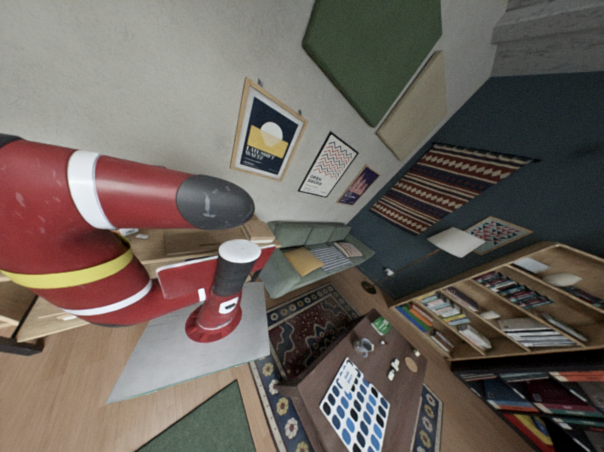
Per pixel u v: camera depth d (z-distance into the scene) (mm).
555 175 1217
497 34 1053
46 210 115
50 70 454
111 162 133
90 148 611
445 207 1696
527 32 983
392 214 2116
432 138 1749
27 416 594
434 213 1770
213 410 771
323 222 2205
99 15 426
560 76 1165
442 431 1064
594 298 1066
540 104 1236
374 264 2407
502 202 1424
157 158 736
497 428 1220
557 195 1219
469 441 1073
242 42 581
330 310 1610
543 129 1237
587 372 1009
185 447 659
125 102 563
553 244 1101
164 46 511
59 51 439
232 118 750
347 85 828
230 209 191
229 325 562
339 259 1911
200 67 581
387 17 681
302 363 1095
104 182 125
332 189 1622
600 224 1107
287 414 854
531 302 1218
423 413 1111
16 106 473
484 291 1545
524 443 1200
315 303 1615
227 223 205
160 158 741
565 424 1085
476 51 1117
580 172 1143
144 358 453
